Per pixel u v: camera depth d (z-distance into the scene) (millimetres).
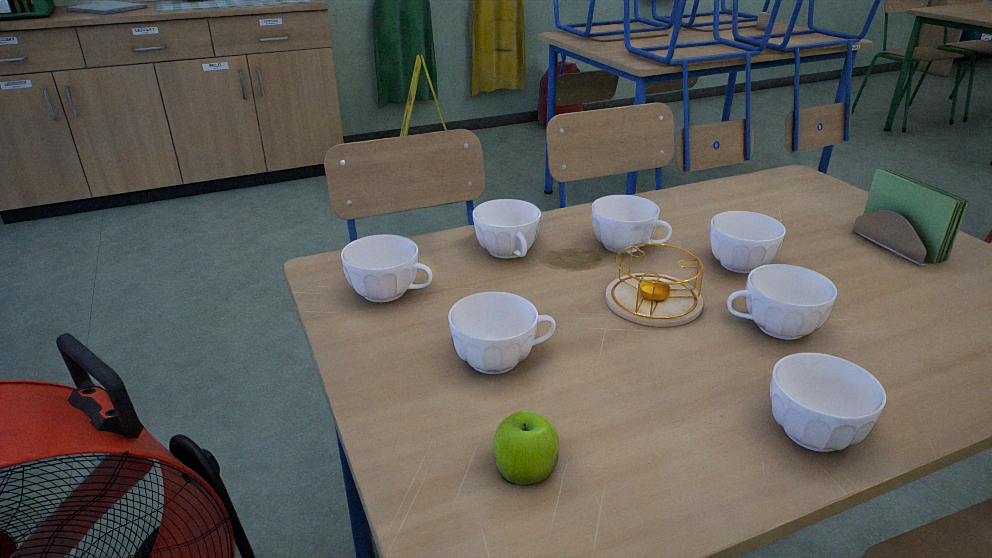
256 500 1709
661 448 796
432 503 726
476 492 739
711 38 2948
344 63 3813
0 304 2522
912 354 954
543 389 890
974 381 901
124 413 939
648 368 928
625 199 1262
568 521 705
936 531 1058
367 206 1551
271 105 3322
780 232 1146
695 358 948
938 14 3787
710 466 771
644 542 682
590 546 678
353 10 3705
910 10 3925
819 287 1001
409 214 3204
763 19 3074
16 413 921
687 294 1080
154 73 3053
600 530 695
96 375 925
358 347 973
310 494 1725
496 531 694
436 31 3944
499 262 1193
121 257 2841
